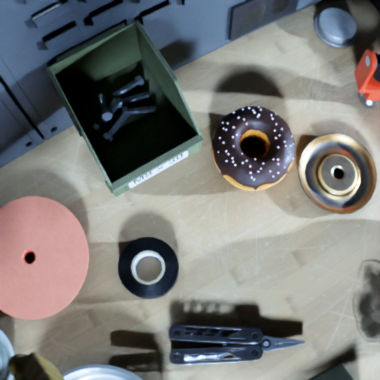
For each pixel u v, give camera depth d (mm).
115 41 485
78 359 521
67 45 462
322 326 527
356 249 554
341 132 600
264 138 570
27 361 373
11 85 464
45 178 589
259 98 616
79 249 540
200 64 633
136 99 521
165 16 510
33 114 534
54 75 459
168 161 471
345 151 588
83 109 526
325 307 534
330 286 541
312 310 534
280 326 529
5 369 507
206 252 558
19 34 406
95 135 516
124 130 517
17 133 548
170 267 534
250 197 576
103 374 500
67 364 519
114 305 541
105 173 457
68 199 580
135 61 541
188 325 516
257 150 594
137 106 526
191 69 631
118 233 566
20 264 535
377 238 557
